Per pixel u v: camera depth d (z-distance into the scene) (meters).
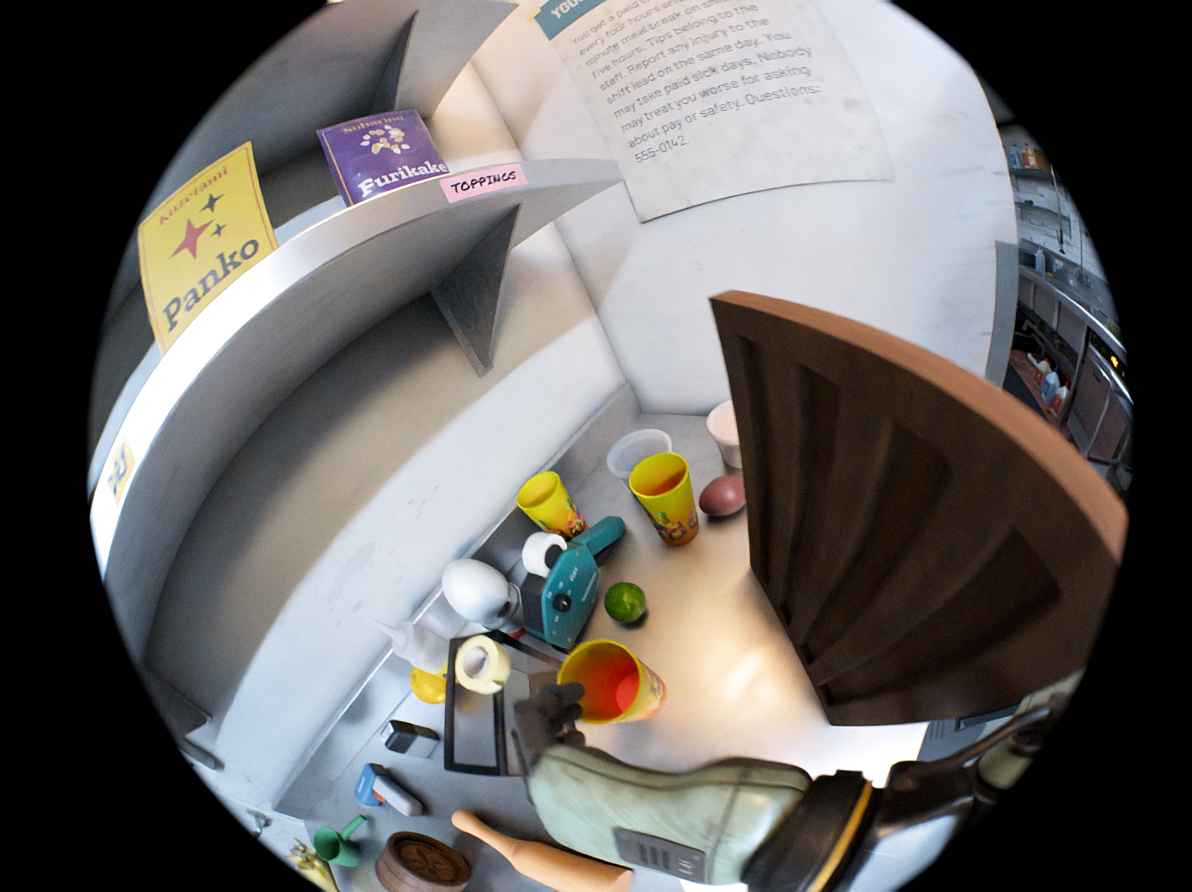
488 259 0.276
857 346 0.071
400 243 0.141
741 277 0.407
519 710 0.130
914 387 0.053
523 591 0.318
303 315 0.117
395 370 0.353
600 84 0.240
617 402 0.688
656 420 0.708
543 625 0.304
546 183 0.187
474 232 0.221
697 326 0.523
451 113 0.268
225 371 0.068
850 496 0.103
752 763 0.059
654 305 0.543
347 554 0.311
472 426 0.463
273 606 0.201
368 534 0.339
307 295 0.101
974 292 0.155
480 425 0.474
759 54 0.110
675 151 0.299
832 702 0.166
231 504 0.166
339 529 0.303
